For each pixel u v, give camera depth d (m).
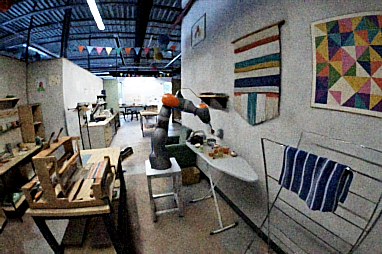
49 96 2.351
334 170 0.387
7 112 1.506
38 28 2.840
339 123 0.709
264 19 1.137
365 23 0.416
